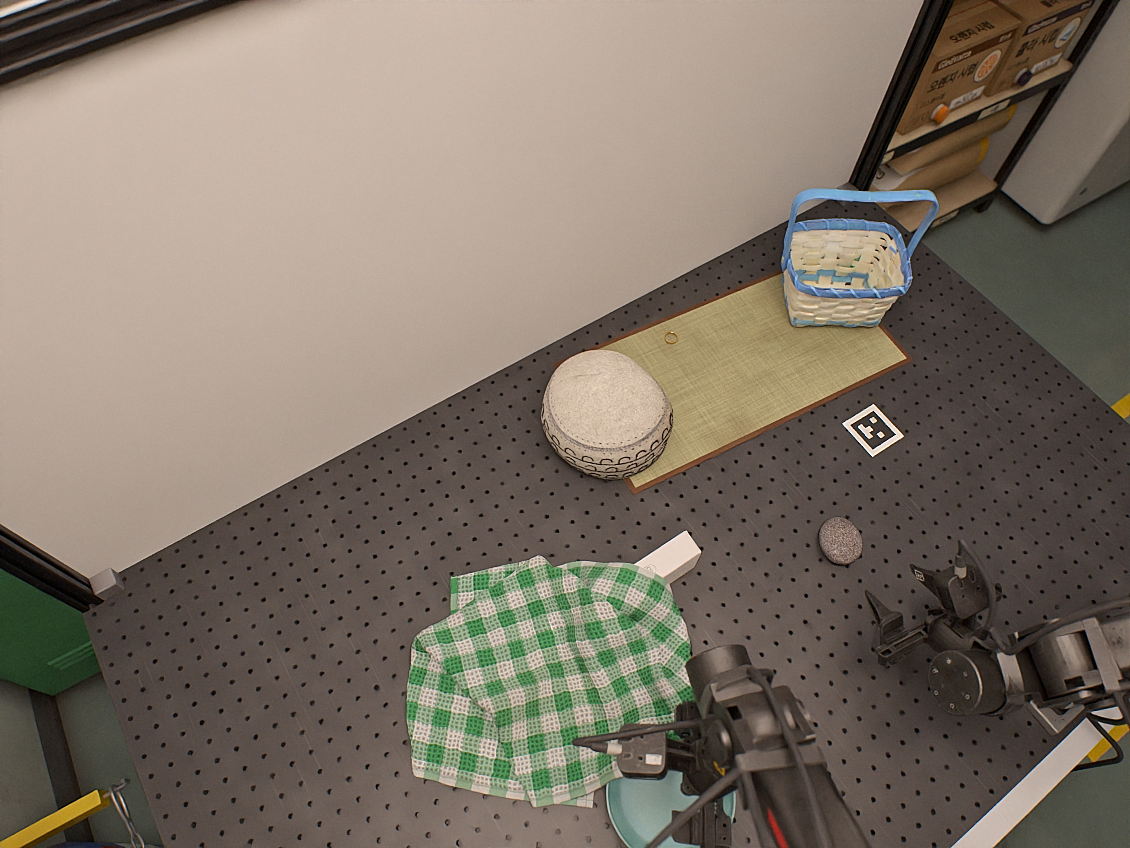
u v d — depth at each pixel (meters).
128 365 0.739
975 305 1.233
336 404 0.983
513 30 0.704
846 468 1.076
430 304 0.941
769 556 1.007
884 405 1.131
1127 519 1.039
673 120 0.939
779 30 0.921
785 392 1.137
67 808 1.103
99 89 0.534
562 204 0.940
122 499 0.880
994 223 2.333
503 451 1.083
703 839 0.713
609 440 0.973
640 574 0.924
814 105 1.094
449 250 0.886
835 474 1.071
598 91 0.828
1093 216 2.361
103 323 0.686
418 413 1.113
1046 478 1.071
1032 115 2.146
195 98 0.581
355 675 0.921
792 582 0.989
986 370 1.167
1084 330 2.122
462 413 1.114
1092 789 1.506
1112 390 2.017
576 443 0.983
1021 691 0.703
